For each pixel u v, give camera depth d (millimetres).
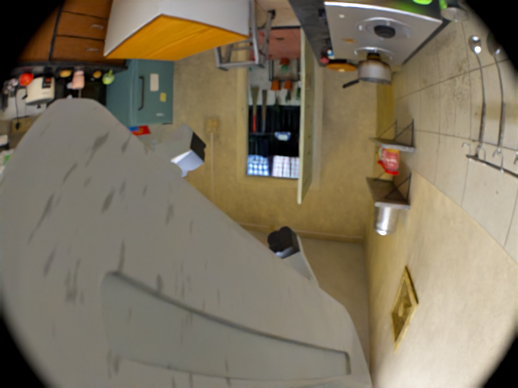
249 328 68
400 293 1235
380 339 1398
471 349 402
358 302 2198
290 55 4395
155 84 1913
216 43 1397
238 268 77
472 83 510
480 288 459
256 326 70
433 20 456
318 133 3094
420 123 1113
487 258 456
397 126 1667
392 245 1639
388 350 1154
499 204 416
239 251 82
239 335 65
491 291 400
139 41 1139
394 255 1538
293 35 3162
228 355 57
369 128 2896
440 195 863
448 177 768
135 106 1750
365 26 657
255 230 3740
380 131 2534
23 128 1185
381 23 600
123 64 1554
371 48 888
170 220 60
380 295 1730
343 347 127
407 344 902
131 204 51
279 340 81
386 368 1074
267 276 90
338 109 2940
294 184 3374
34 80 966
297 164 4247
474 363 358
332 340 117
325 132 3073
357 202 3207
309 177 2981
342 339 131
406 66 1275
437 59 760
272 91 5043
